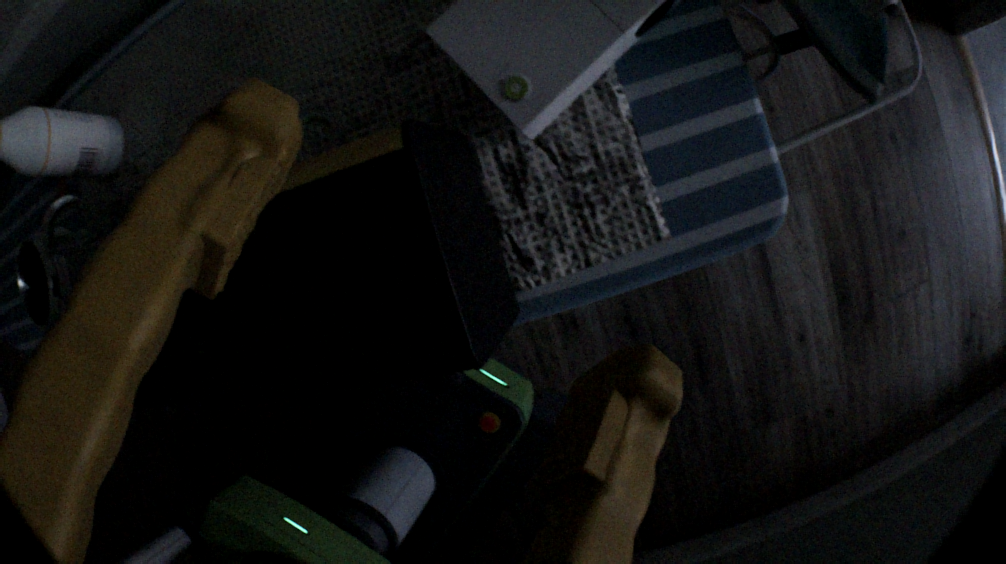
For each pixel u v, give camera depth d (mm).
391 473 902
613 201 331
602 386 109
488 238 314
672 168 324
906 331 1002
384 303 234
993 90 925
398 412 1032
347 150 240
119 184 429
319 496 1082
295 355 245
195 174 82
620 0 279
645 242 327
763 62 1098
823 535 873
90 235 377
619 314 1173
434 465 1008
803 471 1056
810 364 1067
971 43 942
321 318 241
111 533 1676
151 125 417
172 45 412
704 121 320
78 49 479
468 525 1092
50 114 334
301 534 569
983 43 928
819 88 1067
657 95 326
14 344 512
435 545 1032
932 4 973
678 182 324
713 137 319
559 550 72
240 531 551
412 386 1024
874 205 1033
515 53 291
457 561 1099
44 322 323
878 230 1030
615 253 331
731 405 1110
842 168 1055
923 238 996
